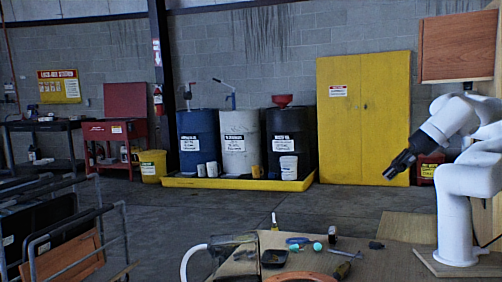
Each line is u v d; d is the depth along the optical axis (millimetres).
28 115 7927
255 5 6404
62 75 7752
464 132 1356
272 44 6422
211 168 6145
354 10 5971
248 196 5647
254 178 5965
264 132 6699
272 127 5992
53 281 2985
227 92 6792
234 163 6245
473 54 2266
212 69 6809
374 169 5762
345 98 5728
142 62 7202
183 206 5399
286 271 1532
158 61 6814
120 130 6743
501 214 2260
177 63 6994
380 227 3238
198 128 6392
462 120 1297
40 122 7293
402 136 5577
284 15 6293
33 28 7784
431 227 3202
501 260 1563
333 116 5820
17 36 7925
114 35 7286
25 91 8089
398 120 5560
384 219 3395
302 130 5954
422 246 1688
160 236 4460
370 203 5103
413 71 5858
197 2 6890
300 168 6020
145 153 6602
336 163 5916
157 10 6819
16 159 8440
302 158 6018
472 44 2260
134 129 6804
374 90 5592
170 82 7085
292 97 5898
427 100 5866
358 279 1455
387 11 5841
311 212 4895
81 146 7914
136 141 7510
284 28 6324
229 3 6531
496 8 2279
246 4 6447
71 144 7230
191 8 6746
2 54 8100
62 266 3061
